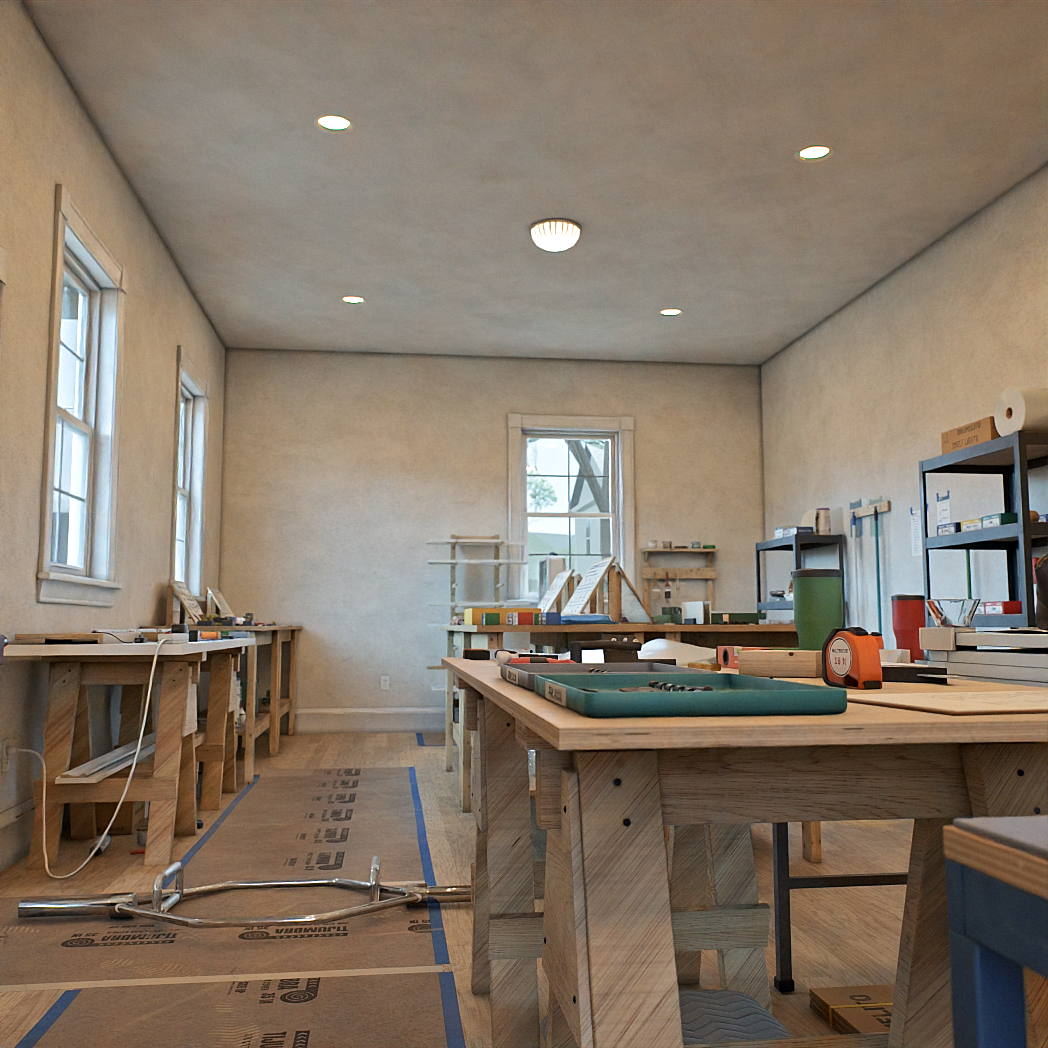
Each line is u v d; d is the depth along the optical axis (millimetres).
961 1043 594
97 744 4898
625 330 8056
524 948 2003
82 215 4494
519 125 4752
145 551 5818
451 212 5749
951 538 5042
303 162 5125
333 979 2527
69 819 4432
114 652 3600
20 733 3868
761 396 9112
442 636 8531
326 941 2831
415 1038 2164
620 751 1126
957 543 4988
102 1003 2369
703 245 6258
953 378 6003
